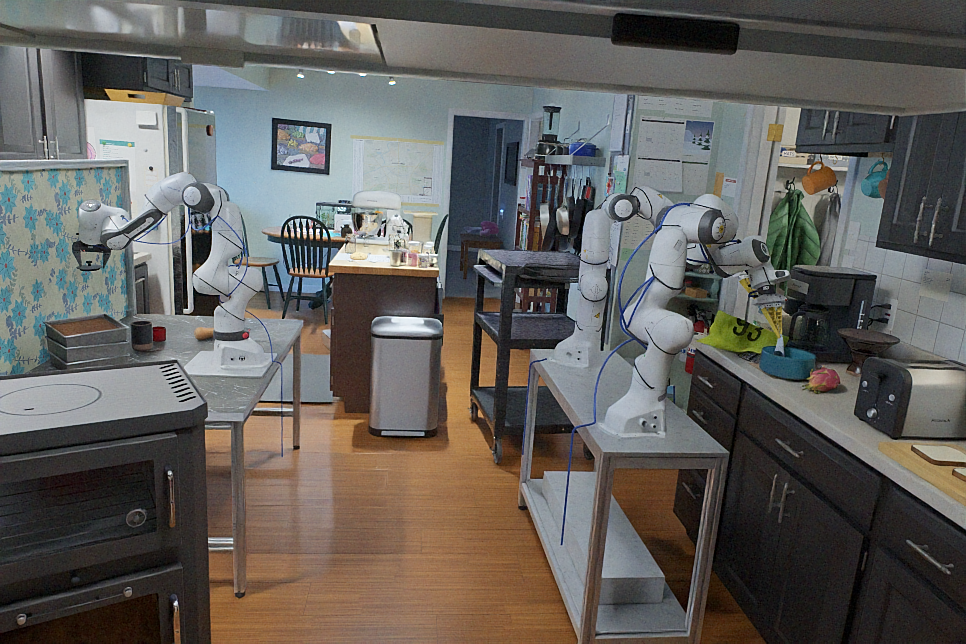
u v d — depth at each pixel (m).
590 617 2.137
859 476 1.803
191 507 1.626
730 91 0.366
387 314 4.133
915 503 1.615
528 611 2.481
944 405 1.807
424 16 0.232
